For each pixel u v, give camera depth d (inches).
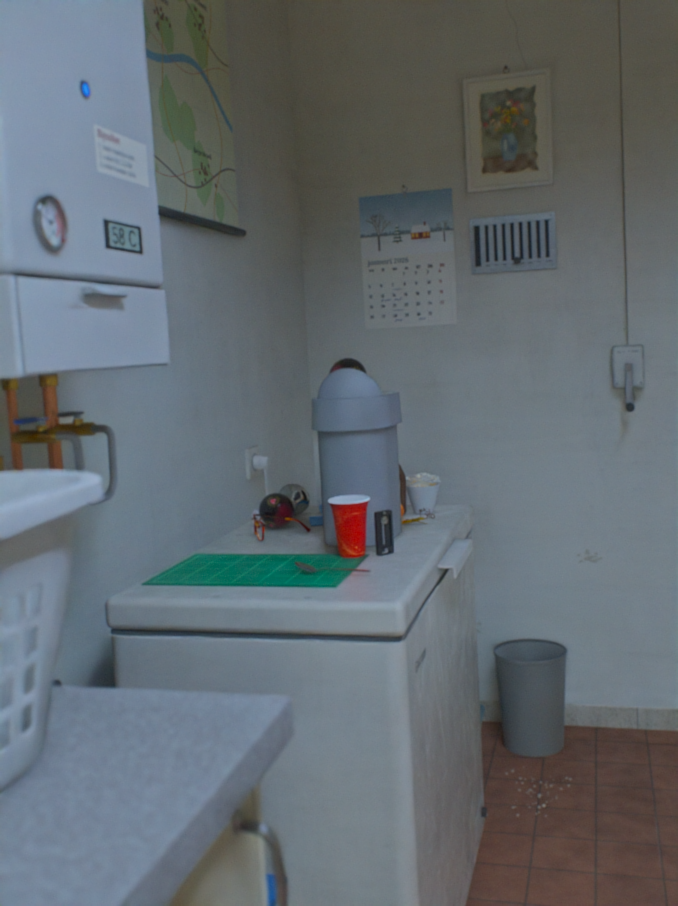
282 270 115.41
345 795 61.01
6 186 41.76
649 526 115.75
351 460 74.92
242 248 102.55
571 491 117.73
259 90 109.21
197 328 90.44
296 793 61.91
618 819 97.00
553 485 118.23
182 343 87.09
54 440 53.46
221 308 96.35
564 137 113.23
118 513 74.71
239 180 102.25
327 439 75.60
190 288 89.14
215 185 95.20
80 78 47.98
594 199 113.13
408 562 69.39
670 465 114.30
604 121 111.85
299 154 121.93
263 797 62.58
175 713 36.51
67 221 45.69
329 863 61.86
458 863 77.76
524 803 101.43
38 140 44.19
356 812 60.94
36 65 44.20
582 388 115.98
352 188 120.63
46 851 26.78
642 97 110.47
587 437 116.48
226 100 98.68
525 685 111.15
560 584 119.40
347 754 60.65
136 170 53.53
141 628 63.67
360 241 121.13
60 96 46.13
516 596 121.04
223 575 68.19
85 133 48.31
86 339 47.84
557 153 113.64
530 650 118.66
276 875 35.45
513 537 120.28
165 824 27.93
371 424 74.52
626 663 118.35
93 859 26.21
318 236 122.50
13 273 42.42
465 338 119.03
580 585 118.75
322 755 61.11
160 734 34.57
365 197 120.17
